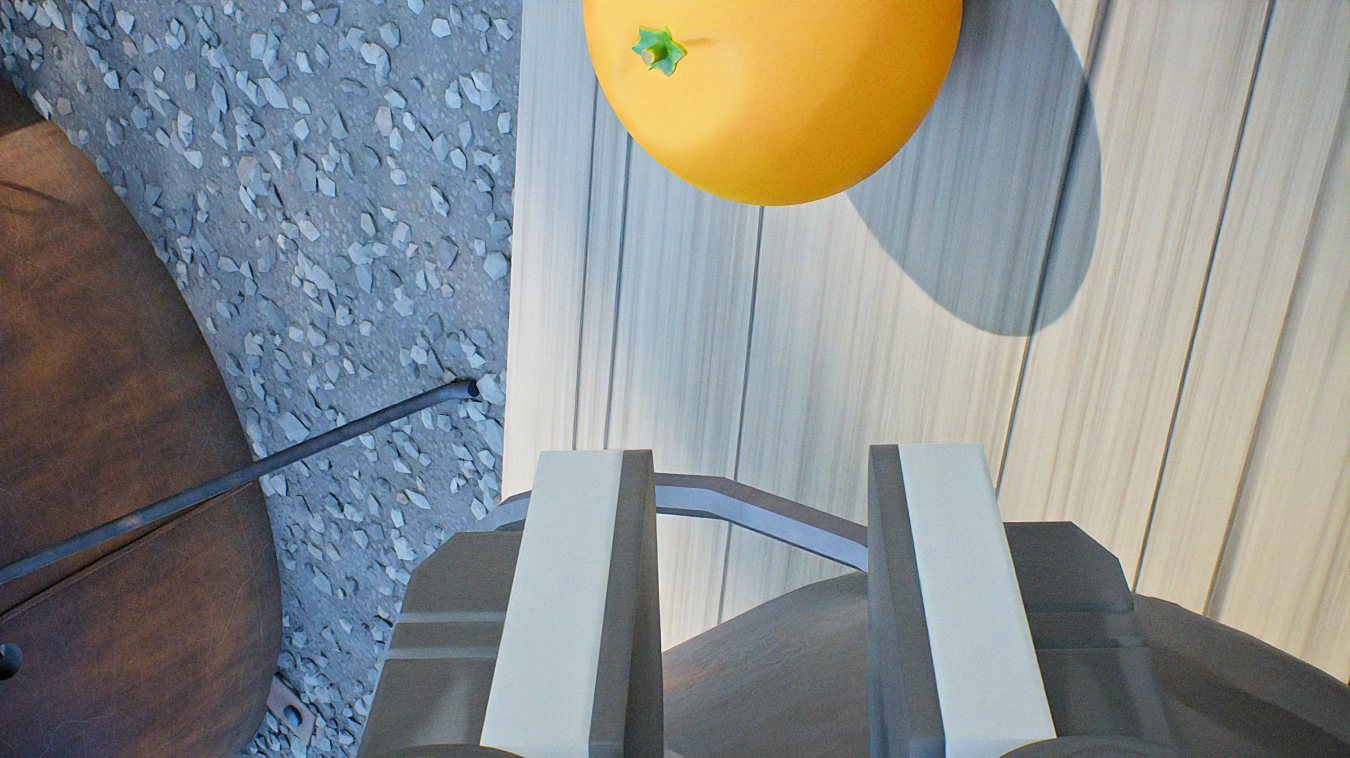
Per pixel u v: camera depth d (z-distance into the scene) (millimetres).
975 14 305
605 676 109
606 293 379
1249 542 310
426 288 1723
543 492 129
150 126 1891
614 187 367
